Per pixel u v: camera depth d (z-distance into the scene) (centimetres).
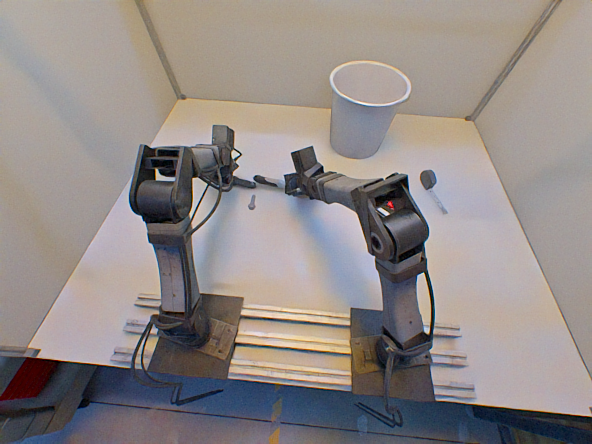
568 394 58.8
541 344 64.6
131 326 61.9
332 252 77.3
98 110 75.9
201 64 105.0
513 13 81.8
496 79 99.4
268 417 121.8
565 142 71.9
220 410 122.9
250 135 105.8
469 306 69.3
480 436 119.8
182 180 41.7
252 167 95.8
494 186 93.5
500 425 105.6
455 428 121.2
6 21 52.1
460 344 64.1
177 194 40.3
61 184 66.5
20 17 54.4
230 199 87.3
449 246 79.4
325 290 70.8
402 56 95.6
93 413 121.1
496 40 88.5
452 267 75.5
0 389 67.2
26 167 58.0
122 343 62.4
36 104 59.0
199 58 103.0
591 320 61.7
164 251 44.7
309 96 113.0
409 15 84.7
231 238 79.1
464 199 89.8
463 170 97.6
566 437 79.5
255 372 57.2
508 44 89.3
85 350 61.4
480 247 79.4
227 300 65.2
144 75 94.4
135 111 91.4
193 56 102.5
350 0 82.6
